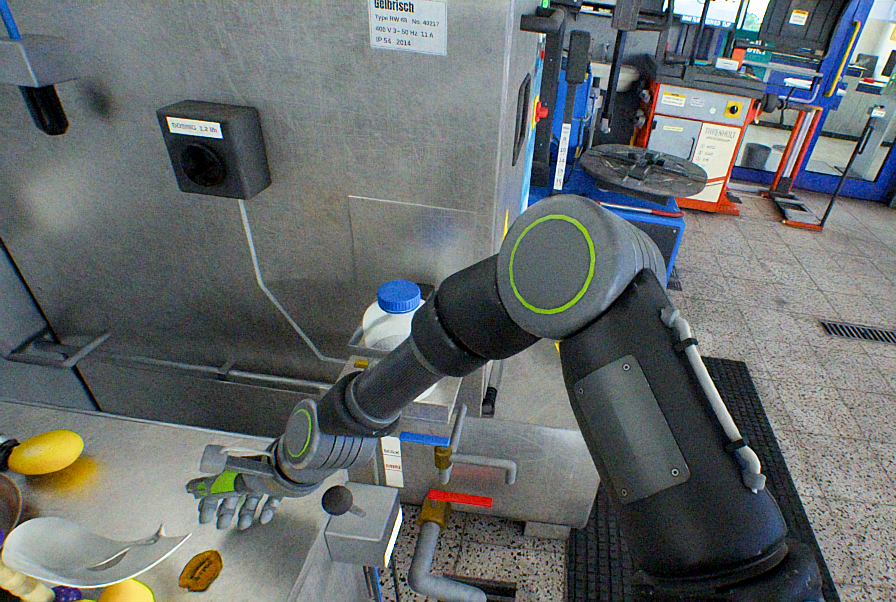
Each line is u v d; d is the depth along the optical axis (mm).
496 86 705
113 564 518
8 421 644
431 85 710
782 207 3840
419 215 827
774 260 3134
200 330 1015
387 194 813
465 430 1134
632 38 3770
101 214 869
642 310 275
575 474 1200
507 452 1169
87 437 641
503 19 654
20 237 910
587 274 277
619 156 2351
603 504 1516
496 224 857
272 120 753
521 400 1164
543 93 2093
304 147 775
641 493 248
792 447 1813
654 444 248
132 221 874
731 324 2454
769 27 3449
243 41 689
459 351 354
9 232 905
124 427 662
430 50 682
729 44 3499
